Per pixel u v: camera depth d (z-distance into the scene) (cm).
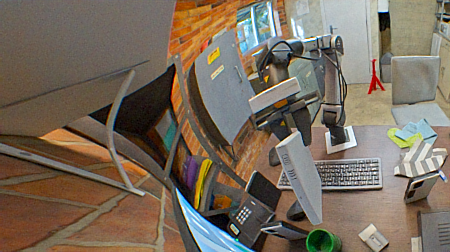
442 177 55.3
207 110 50.9
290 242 39.2
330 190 52.0
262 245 35.5
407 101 129.9
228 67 63.6
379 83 227.1
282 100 20.9
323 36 35.0
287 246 38.1
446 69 204.4
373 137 69.5
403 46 302.0
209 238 6.2
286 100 22.7
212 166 38.0
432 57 105.1
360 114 197.0
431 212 41.9
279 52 21.6
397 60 101.6
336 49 41.3
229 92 73.6
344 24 171.6
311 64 159.8
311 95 26.8
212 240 6.8
